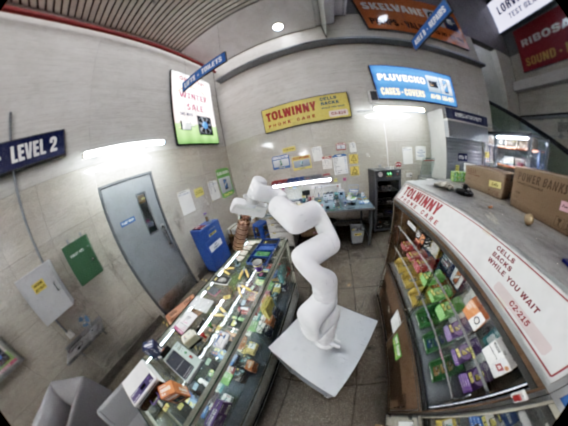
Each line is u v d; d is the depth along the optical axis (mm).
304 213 423
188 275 2097
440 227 431
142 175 1446
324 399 520
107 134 820
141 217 1438
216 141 2953
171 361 335
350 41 1530
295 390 651
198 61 2054
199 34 1265
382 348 785
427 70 1184
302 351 518
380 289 1270
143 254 1397
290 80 2359
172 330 536
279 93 2537
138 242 1352
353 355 425
